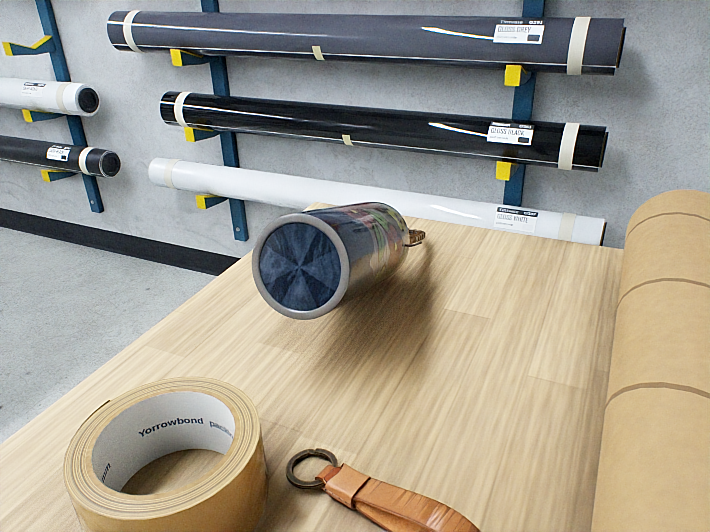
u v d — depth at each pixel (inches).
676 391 10.90
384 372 17.15
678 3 52.78
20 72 93.05
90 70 86.54
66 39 85.79
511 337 18.46
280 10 69.44
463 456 14.26
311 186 72.01
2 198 110.60
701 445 9.60
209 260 93.97
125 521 10.78
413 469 13.95
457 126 60.28
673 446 9.77
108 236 102.10
